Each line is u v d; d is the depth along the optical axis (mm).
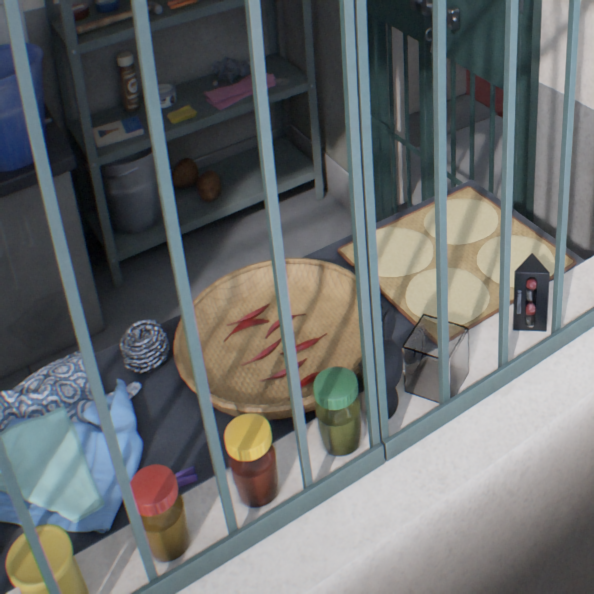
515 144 2402
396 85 3239
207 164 3400
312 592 979
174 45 3121
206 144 3377
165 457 1116
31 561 855
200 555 957
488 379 1247
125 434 1098
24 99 647
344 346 1326
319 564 1004
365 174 957
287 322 946
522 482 1234
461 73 4286
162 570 969
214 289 1367
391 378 1157
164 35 3076
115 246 2898
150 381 1233
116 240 2928
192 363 873
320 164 3404
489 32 2359
